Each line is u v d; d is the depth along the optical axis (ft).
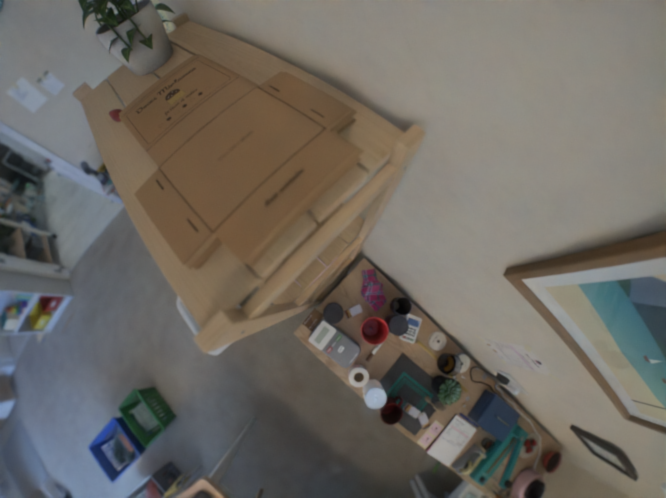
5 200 4.468
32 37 1.579
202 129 0.749
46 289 4.307
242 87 0.809
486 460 2.093
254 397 4.731
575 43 0.250
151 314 5.192
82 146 3.780
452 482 4.048
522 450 2.160
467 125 0.637
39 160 6.239
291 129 0.739
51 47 1.966
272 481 4.135
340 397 4.759
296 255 0.758
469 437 2.268
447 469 4.168
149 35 0.782
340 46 0.730
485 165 0.697
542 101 0.399
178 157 0.717
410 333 2.655
